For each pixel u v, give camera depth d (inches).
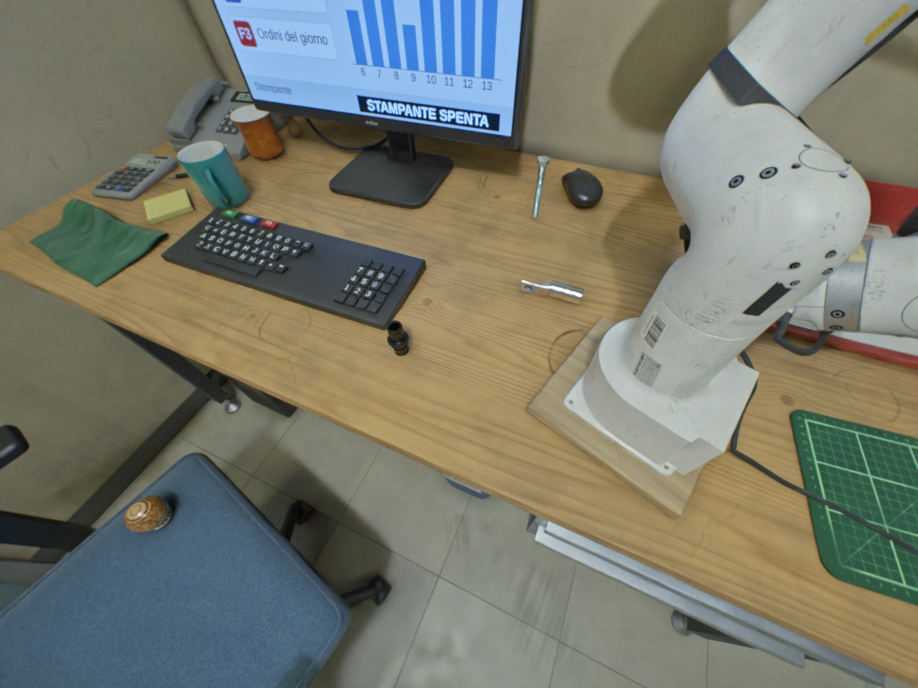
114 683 19.48
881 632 11.85
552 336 19.42
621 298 20.93
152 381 42.16
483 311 20.60
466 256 23.46
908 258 10.04
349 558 38.39
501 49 19.23
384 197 26.88
